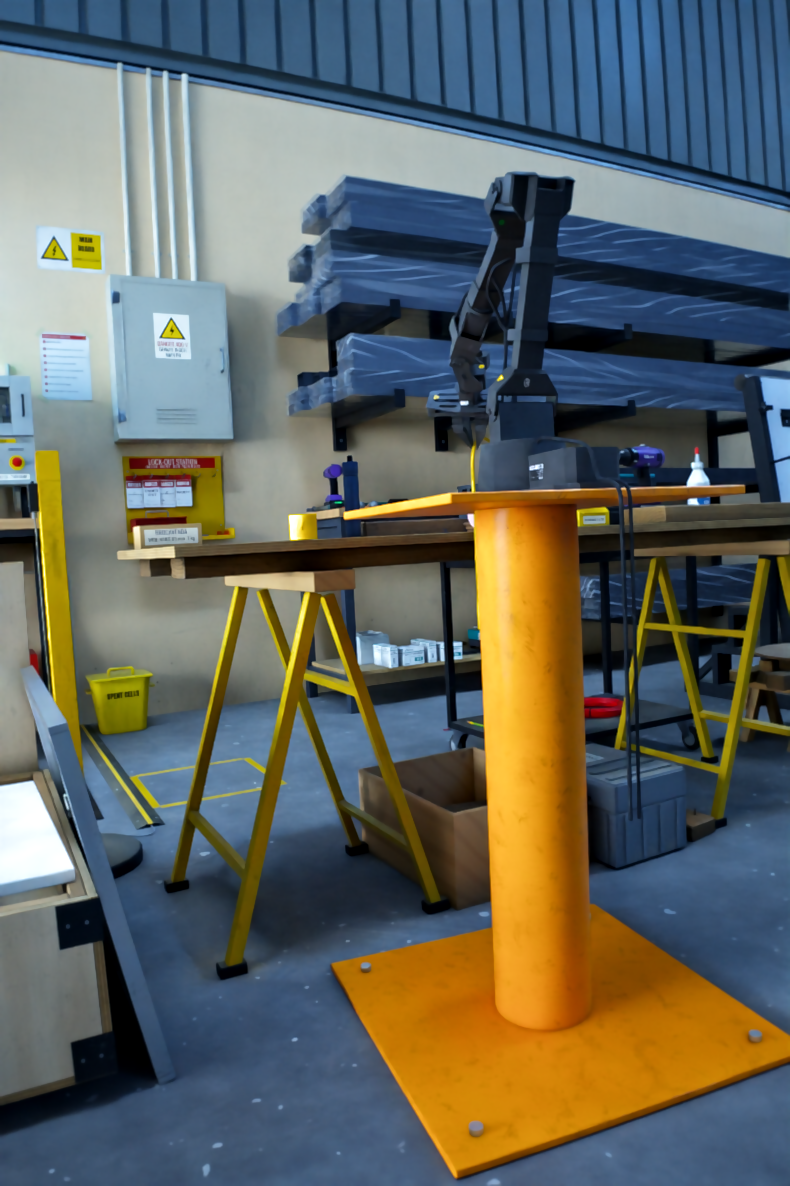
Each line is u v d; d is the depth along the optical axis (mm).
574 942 1197
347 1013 1297
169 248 3789
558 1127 989
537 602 1152
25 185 3492
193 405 3730
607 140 4960
